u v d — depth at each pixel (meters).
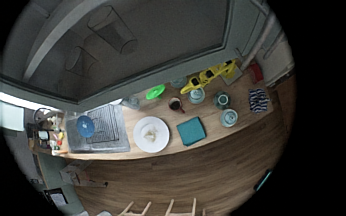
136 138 0.816
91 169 1.923
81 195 1.840
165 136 0.750
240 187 0.899
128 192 1.538
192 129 0.704
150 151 0.752
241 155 1.111
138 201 1.422
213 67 0.503
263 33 0.078
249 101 0.594
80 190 1.889
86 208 1.674
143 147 0.781
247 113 0.586
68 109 0.289
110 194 1.627
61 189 1.548
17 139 1.386
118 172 1.715
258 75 0.541
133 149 0.819
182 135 0.717
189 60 0.201
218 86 0.714
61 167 1.996
